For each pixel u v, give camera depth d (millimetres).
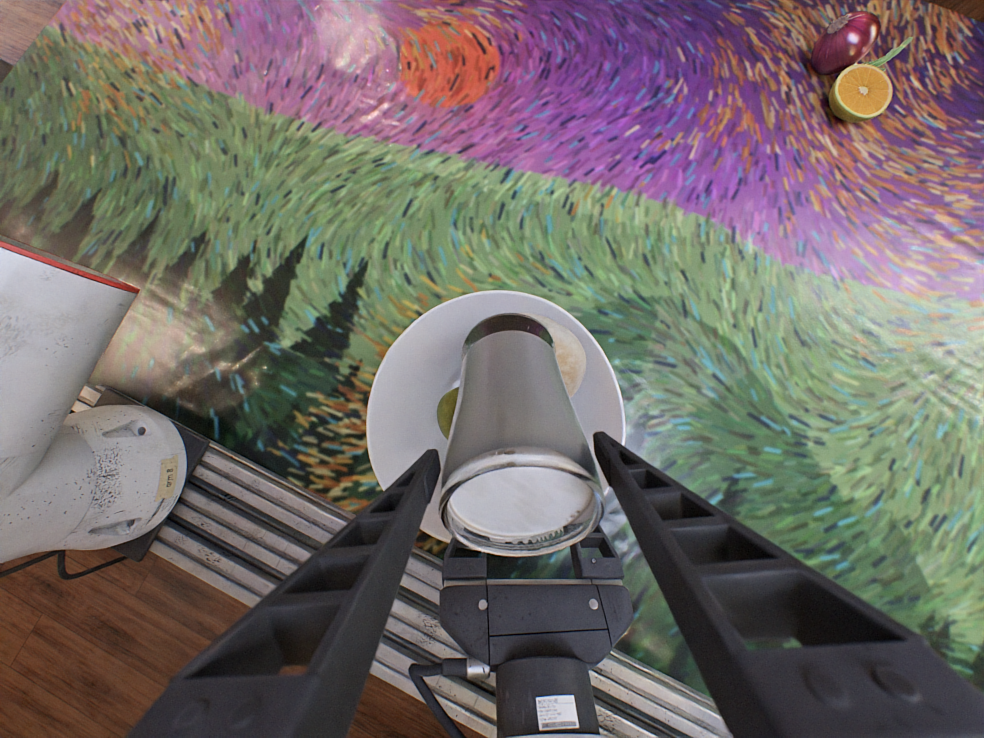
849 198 457
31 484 260
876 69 448
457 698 344
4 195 464
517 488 146
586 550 393
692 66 490
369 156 470
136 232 455
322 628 80
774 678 52
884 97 445
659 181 462
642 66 490
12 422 229
